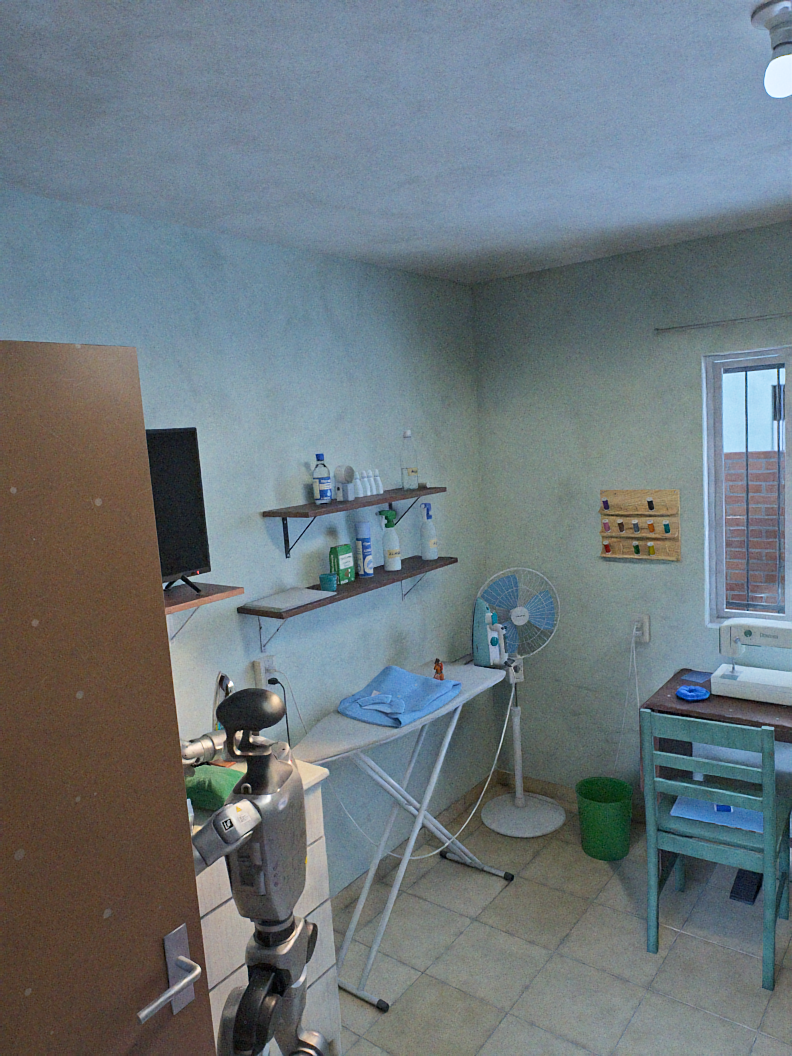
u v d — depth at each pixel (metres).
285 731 2.667
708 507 3.088
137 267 2.151
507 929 2.751
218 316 2.385
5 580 0.995
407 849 2.659
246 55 1.290
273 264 2.563
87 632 1.093
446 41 1.289
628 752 3.410
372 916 2.879
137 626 1.162
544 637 3.372
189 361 2.302
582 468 3.346
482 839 3.363
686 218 2.597
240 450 2.471
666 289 3.016
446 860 3.220
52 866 1.056
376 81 1.421
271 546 2.591
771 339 2.812
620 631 3.349
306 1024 2.070
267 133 1.629
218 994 1.821
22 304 1.895
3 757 0.997
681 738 2.404
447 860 3.219
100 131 1.556
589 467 3.326
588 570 3.400
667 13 1.244
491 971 2.544
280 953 1.587
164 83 1.369
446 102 1.535
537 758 3.710
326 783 2.844
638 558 3.236
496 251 2.909
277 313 2.584
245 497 2.493
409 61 1.351
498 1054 2.204
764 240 2.778
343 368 2.859
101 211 2.058
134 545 1.155
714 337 2.933
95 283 2.050
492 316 3.507
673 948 2.591
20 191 1.876
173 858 1.226
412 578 3.245
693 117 1.699
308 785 2.031
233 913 1.852
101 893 1.120
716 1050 2.162
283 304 2.605
